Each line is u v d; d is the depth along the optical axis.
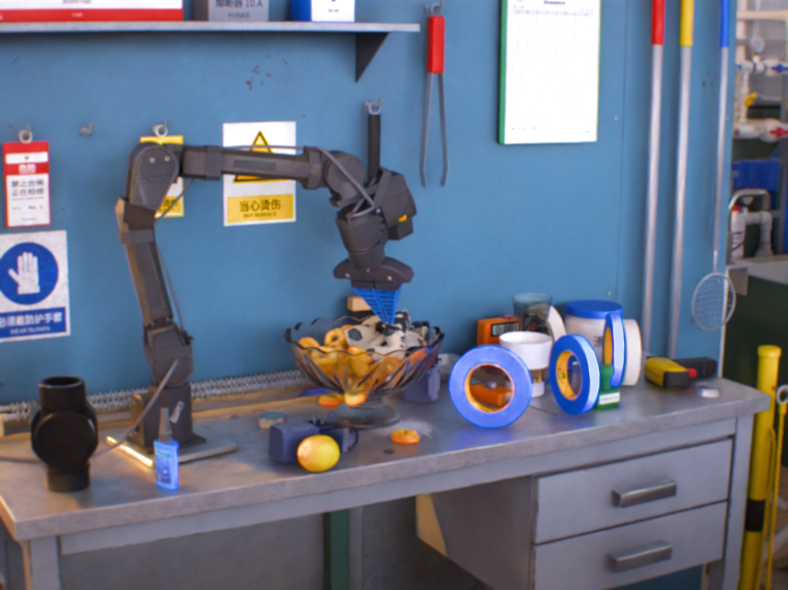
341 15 1.993
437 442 1.877
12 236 1.915
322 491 1.742
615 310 2.328
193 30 1.946
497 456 1.877
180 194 1.852
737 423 2.139
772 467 2.385
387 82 2.183
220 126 2.050
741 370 3.048
